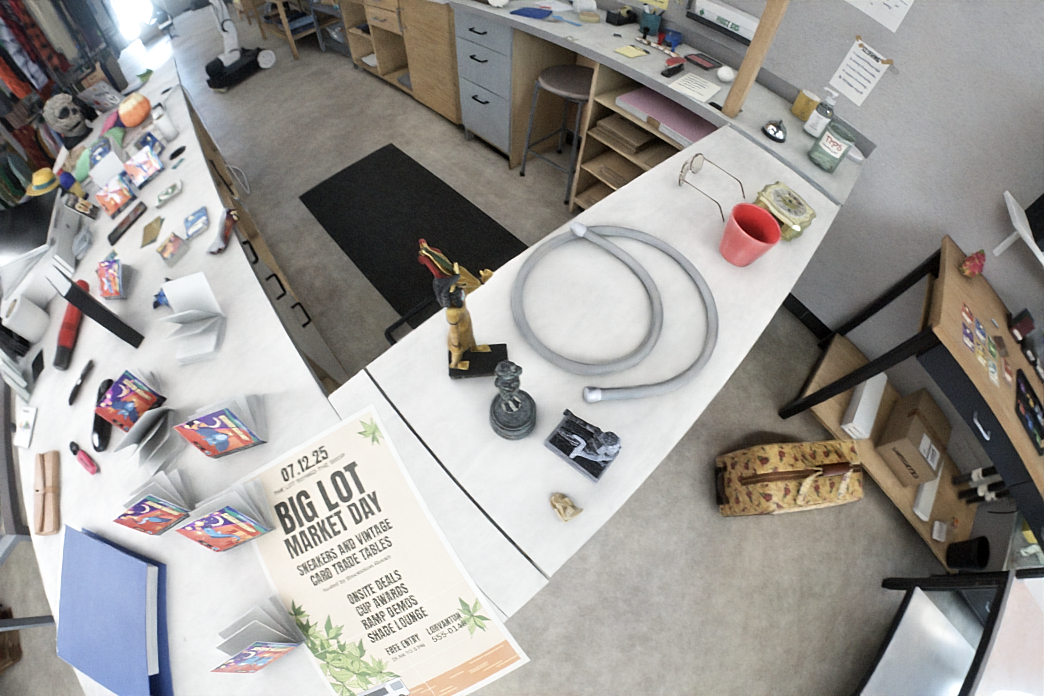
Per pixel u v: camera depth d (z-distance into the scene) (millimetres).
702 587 1198
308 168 2038
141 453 432
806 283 1602
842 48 837
